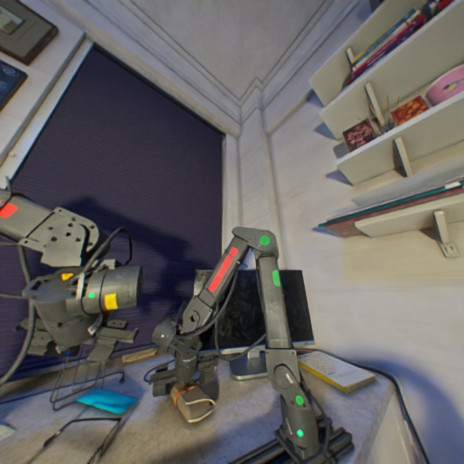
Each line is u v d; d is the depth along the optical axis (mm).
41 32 688
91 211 656
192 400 376
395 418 438
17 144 572
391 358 526
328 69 734
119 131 828
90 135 740
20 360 178
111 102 849
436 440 432
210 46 1068
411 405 475
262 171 1095
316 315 733
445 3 440
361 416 355
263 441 302
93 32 848
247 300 649
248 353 621
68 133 687
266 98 1315
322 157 873
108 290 204
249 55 1113
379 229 521
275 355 302
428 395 456
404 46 491
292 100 1093
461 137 481
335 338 658
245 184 1226
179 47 1063
